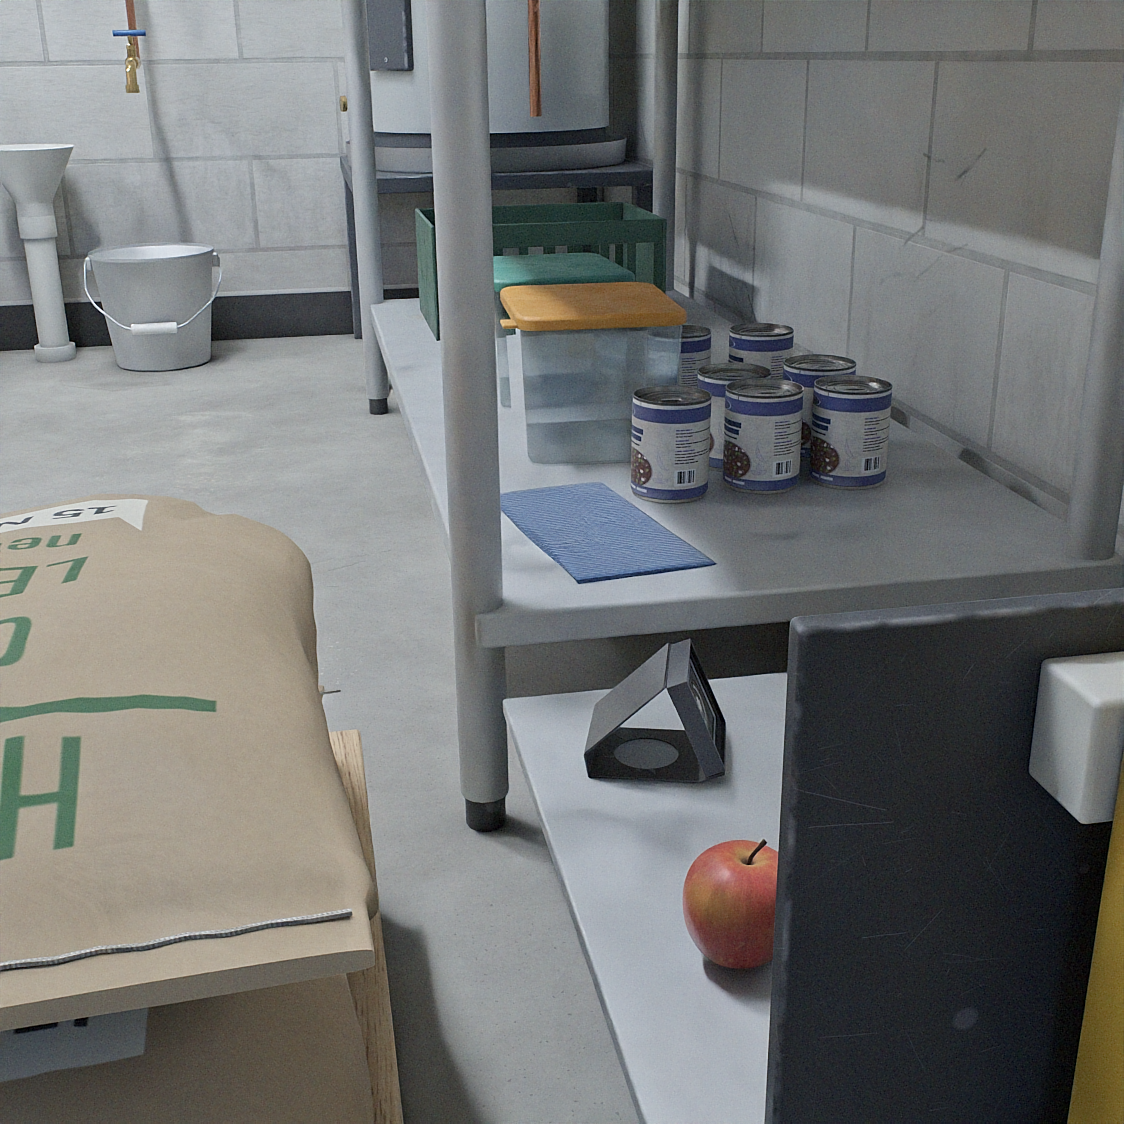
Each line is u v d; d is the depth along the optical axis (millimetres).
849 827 519
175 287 2743
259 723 498
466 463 1014
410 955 977
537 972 957
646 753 957
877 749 509
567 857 834
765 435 1306
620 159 2702
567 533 1217
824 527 1235
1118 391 1095
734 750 959
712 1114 631
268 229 3046
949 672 503
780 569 1137
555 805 892
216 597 591
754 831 860
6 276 2977
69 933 414
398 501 1970
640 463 1303
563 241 2042
